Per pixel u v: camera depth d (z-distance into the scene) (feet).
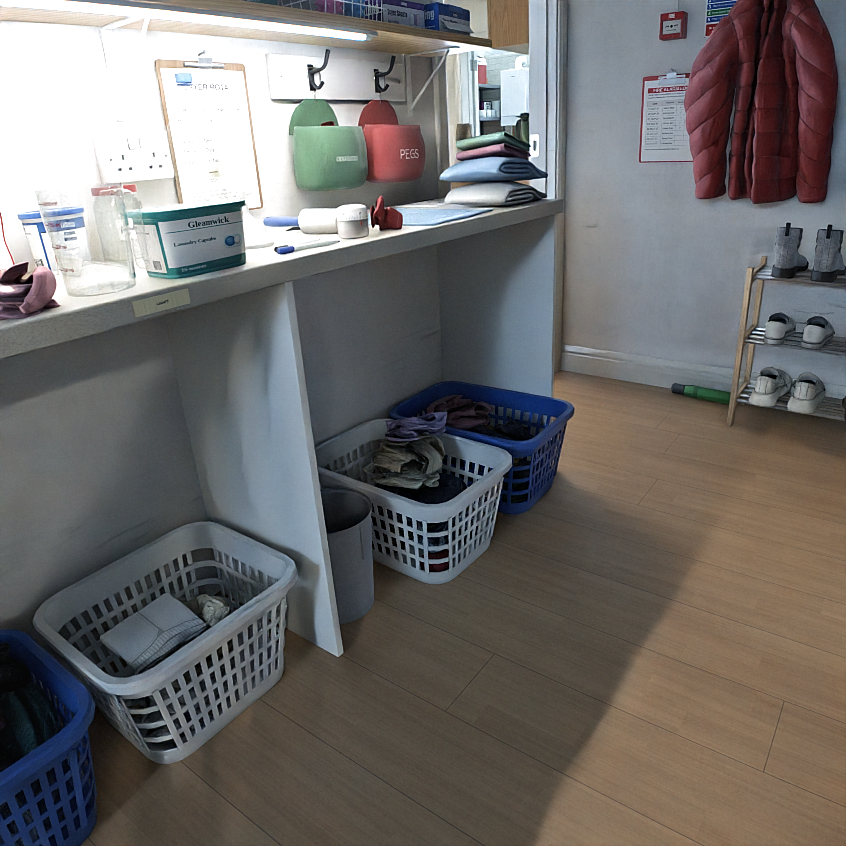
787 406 7.519
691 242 8.397
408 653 4.697
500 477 5.545
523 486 6.665
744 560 5.457
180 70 4.257
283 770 3.833
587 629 4.816
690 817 3.399
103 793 3.722
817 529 5.799
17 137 3.582
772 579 5.198
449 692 4.335
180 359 4.558
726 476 6.803
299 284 5.554
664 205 8.436
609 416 8.431
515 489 6.772
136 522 4.717
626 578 5.343
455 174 5.572
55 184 3.806
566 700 4.210
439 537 5.629
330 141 5.004
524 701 4.225
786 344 7.338
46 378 3.995
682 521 6.071
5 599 4.036
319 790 3.697
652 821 3.397
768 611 4.854
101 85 3.897
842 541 5.603
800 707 4.009
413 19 5.319
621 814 3.448
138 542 4.762
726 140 7.343
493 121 30.789
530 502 6.362
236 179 4.798
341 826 3.483
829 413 8.055
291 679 4.518
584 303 9.618
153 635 3.774
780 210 7.640
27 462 3.997
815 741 3.768
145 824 3.531
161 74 4.159
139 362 4.494
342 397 6.284
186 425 4.911
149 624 3.854
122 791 3.732
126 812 3.603
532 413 6.911
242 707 4.228
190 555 4.852
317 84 5.193
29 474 4.021
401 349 6.887
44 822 3.457
